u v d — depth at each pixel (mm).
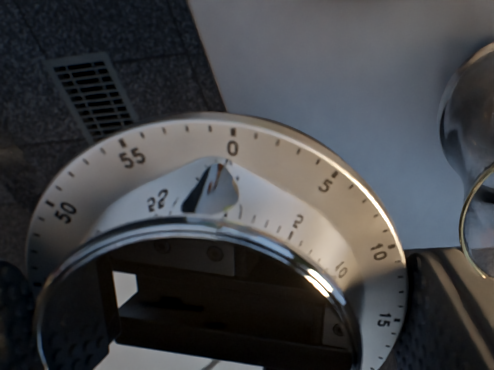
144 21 1117
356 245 92
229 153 81
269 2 168
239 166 81
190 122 78
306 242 77
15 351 87
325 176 85
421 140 196
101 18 1122
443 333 86
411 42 172
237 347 79
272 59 180
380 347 106
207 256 69
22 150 1387
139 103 1254
